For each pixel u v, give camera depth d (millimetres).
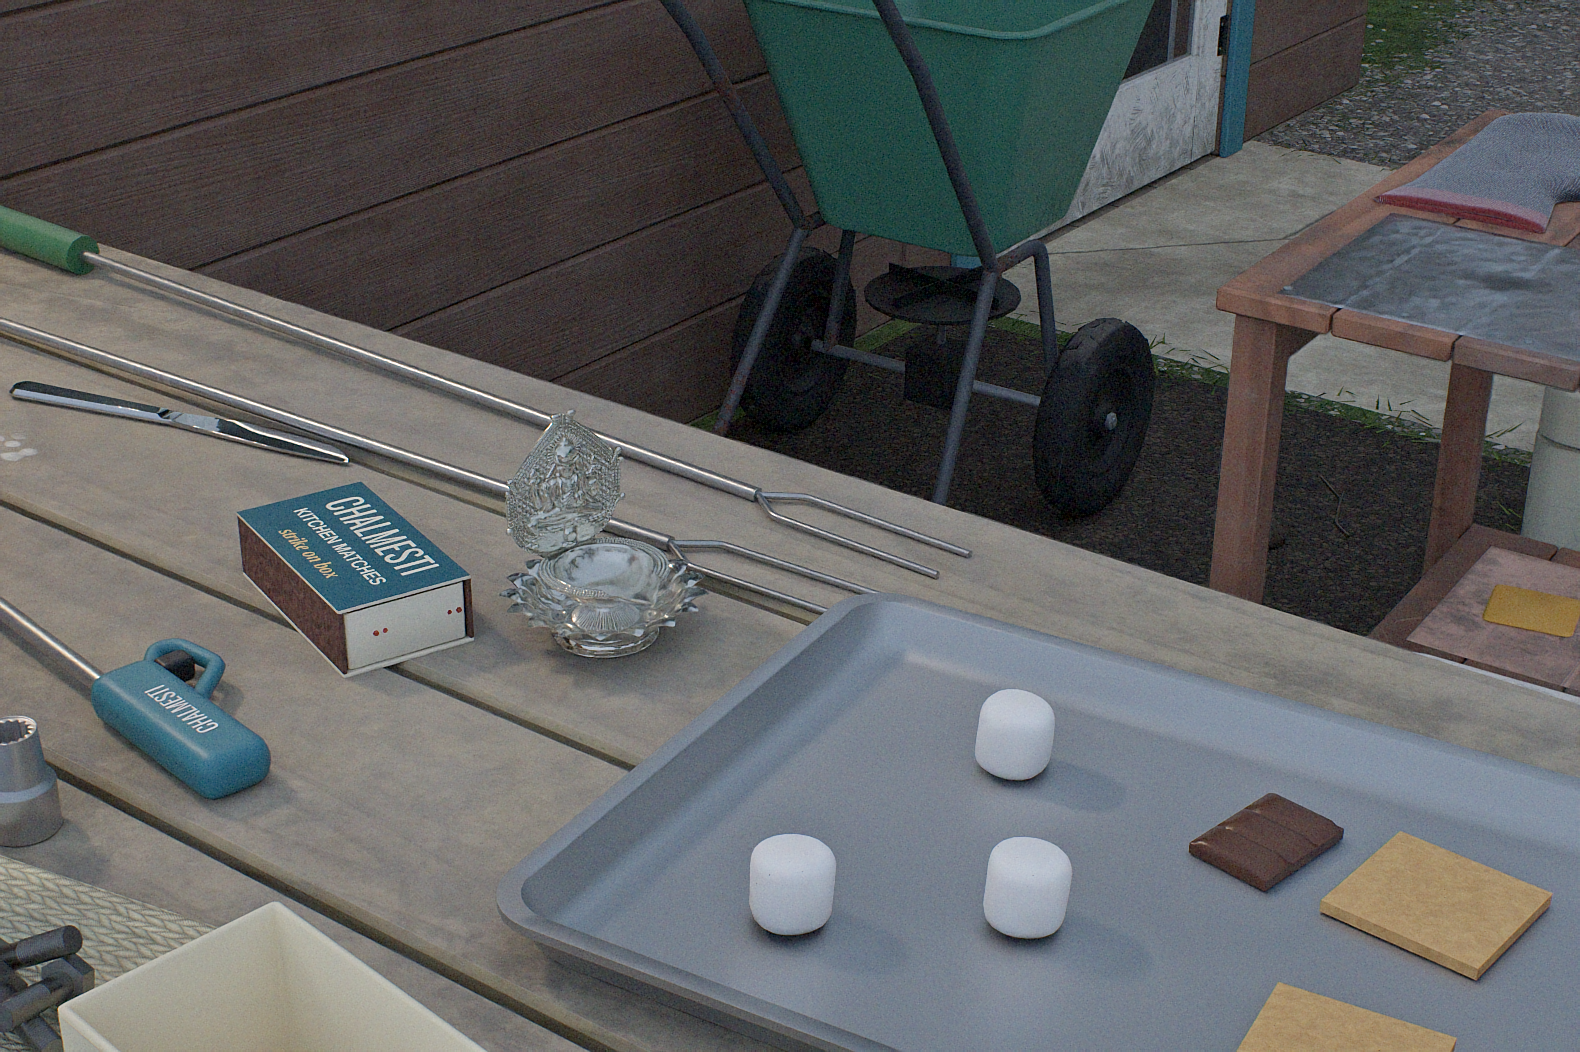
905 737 970
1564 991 817
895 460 3048
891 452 3071
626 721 985
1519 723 991
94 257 1461
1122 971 826
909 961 830
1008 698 937
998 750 929
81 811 916
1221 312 3561
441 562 1042
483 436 1253
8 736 895
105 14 2183
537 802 927
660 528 1153
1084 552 1134
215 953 680
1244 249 3830
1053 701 996
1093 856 891
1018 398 2915
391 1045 666
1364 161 4291
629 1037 794
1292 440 3122
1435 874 870
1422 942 832
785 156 3162
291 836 903
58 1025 787
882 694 1002
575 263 2857
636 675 1020
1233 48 4204
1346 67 4693
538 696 1003
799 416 3100
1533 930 850
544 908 844
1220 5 4154
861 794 930
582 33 2751
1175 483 2993
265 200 2413
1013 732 923
